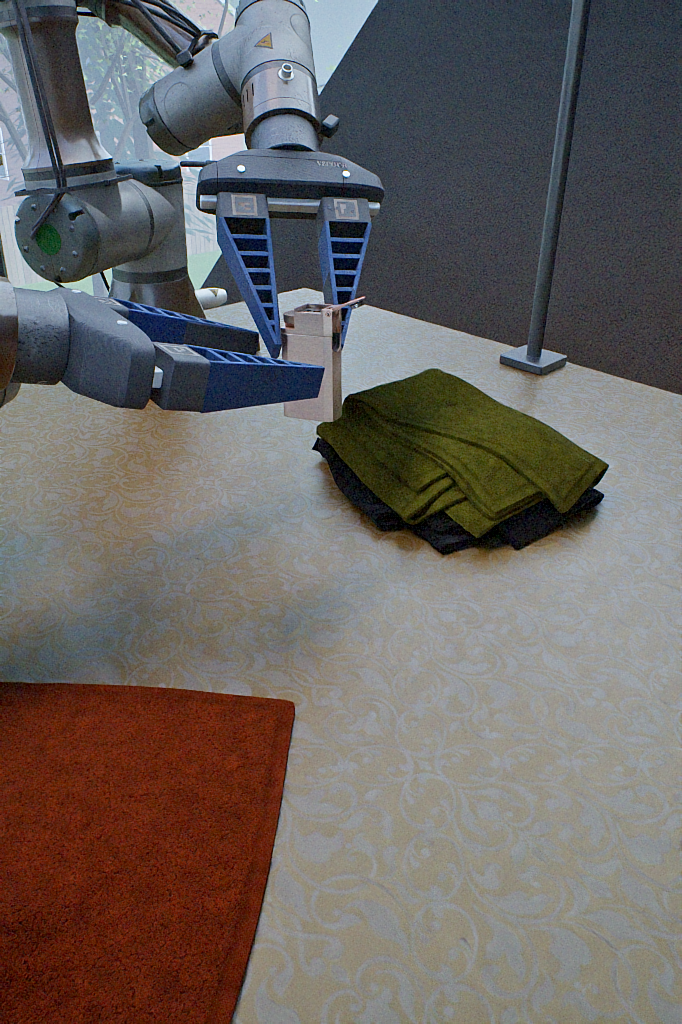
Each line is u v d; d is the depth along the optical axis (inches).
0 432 29.81
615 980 12.26
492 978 12.28
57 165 28.69
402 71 113.00
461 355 38.77
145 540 23.37
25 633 19.48
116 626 19.82
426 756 16.33
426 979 12.25
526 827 14.82
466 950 12.68
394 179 105.73
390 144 108.63
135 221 31.85
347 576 21.98
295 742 16.59
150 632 19.65
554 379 36.14
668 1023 11.67
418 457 24.68
